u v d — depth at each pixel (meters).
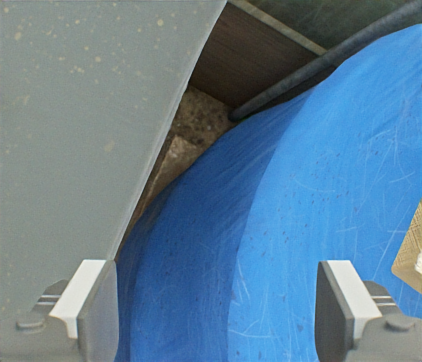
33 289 0.349
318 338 0.150
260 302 0.426
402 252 0.234
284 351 0.390
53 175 0.365
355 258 0.342
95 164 0.375
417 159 0.323
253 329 0.428
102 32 0.391
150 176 0.983
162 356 0.593
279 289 0.408
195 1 0.418
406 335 0.106
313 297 0.370
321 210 0.391
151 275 0.662
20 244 0.351
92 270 0.143
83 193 0.369
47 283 0.353
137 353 0.661
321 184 0.404
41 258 0.354
